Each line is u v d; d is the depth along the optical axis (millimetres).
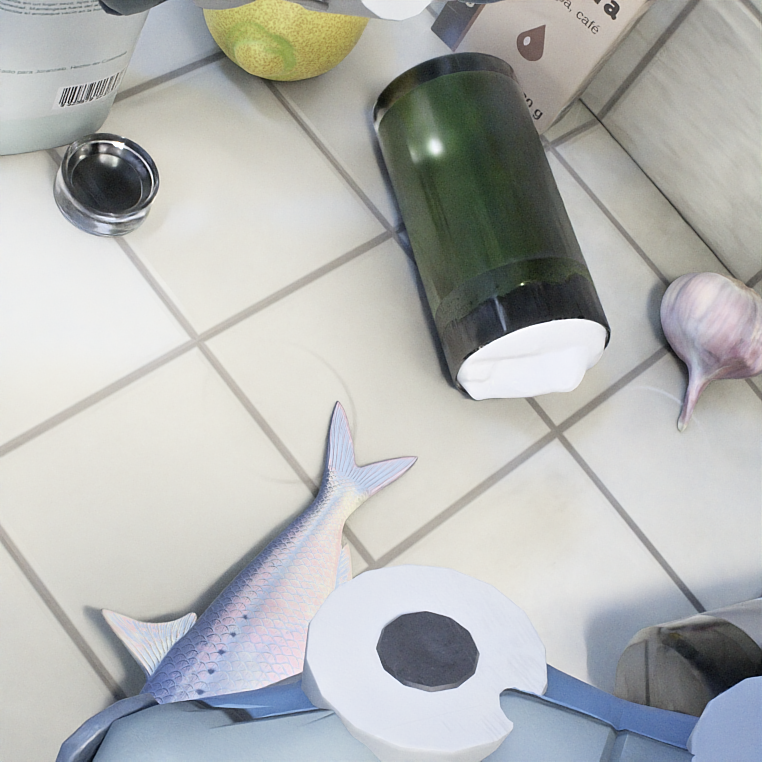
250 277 576
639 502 597
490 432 585
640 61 666
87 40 512
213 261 573
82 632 480
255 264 580
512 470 580
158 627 475
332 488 536
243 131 611
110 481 510
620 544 583
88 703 469
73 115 552
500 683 141
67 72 524
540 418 598
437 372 589
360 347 580
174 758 131
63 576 487
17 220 547
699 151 665
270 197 600
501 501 571
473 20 666
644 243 672
